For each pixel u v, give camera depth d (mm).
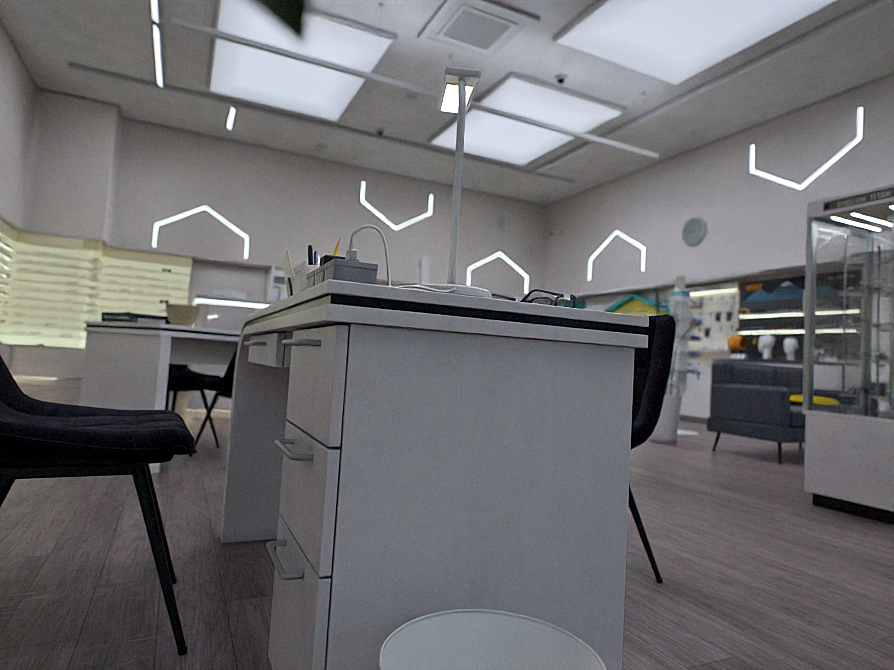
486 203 11203
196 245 8933
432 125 8155
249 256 9268
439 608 873
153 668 1139
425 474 870
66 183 7811
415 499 862
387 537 841
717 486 3415
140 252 8632
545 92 6861
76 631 1265
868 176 6227
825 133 6690
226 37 4803
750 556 2096
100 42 6436
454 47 6039
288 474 1053
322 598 798
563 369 986
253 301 5250
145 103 7995
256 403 1955
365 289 825
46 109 7736
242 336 1818
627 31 5537
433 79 6823
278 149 9495
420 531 864
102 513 2144
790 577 1895
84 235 7885
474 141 8505
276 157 9496
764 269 7256
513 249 11442
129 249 8548
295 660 883
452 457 890
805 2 4960
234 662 1178
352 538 818
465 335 906
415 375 867
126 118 8562
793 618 1567
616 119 7605
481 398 915
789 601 1687
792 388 5350
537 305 952
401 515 851
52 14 5937
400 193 10430
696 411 7996
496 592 917
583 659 715
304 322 929
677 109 7215
